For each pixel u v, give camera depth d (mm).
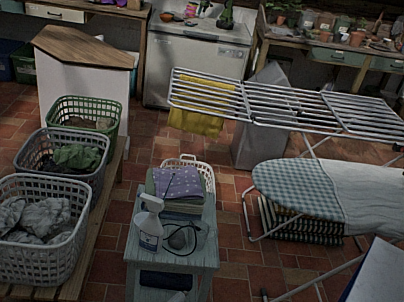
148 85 3508
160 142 3178
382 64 3472
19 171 1645
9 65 3596
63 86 2533
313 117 4136
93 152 1917
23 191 1752
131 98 3806
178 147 3157
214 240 1459
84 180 1674
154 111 3644
